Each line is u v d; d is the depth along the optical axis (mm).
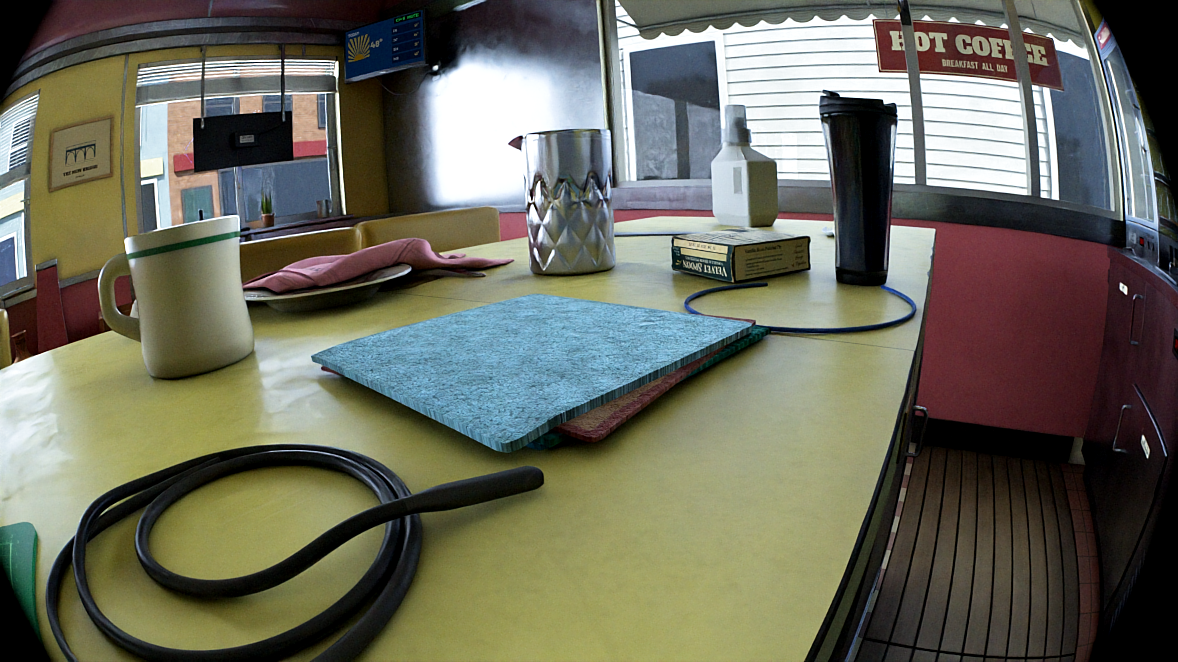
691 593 120
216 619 106
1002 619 986
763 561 129
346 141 3331
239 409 247
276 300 446
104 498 137
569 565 135
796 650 97
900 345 286
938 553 1339
